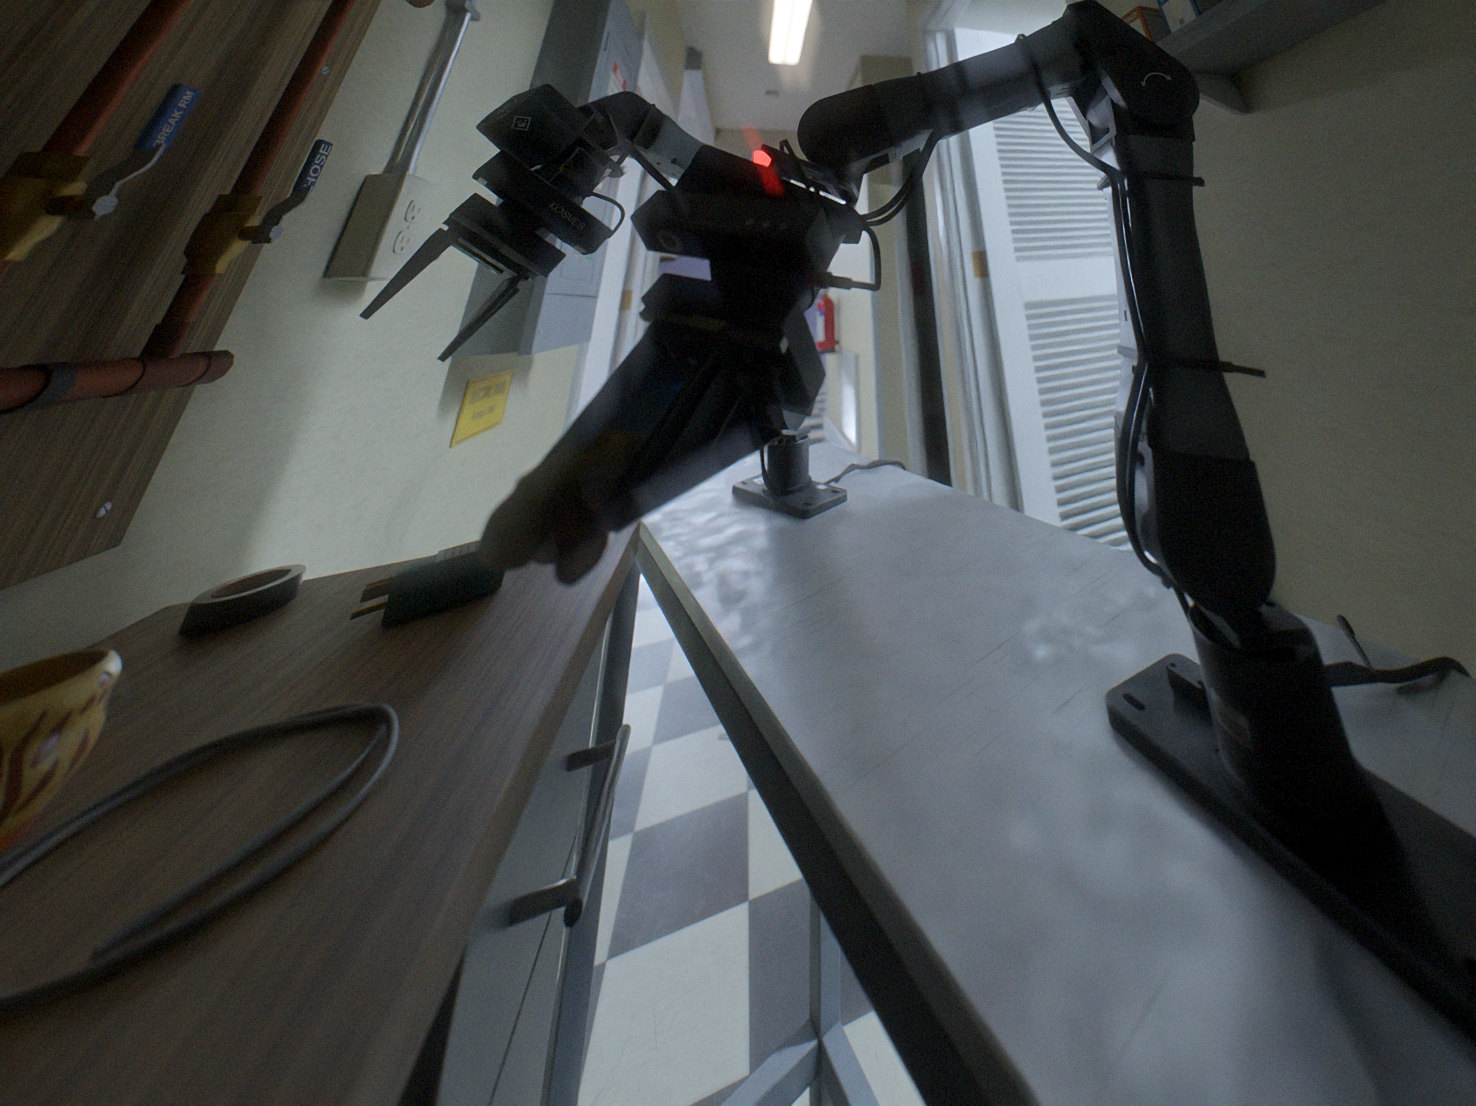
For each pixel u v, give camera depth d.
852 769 0.277
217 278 0.432
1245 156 0.723
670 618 0.495
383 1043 0.146
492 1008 0.266
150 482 0.406
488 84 0.880
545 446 1.243
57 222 0.297
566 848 0.384
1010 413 1.501
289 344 0.524
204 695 0.297
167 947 0.172
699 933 0.846
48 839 0.213
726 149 4.696
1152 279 0.322
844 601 0.432
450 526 0.844
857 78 3.585
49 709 0.222
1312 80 0.641
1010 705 0.311
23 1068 0.145
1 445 0.311
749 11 2.901
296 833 0.208
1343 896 0.196
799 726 0.308
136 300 0.375
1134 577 0.431
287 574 0.401
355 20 0.562
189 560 0.439
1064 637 0.366
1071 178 1.984
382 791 0.224
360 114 0.599
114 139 0.356
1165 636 0.358
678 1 2.752
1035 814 0.246
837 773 0.276
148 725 0.276
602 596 0.370
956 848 0.234
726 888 0.908
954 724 0.301
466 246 0.457
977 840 0.237
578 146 0.482
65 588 0.358
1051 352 1.635
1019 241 1.793
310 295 0.545
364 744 0.251
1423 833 0.215
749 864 0.944
